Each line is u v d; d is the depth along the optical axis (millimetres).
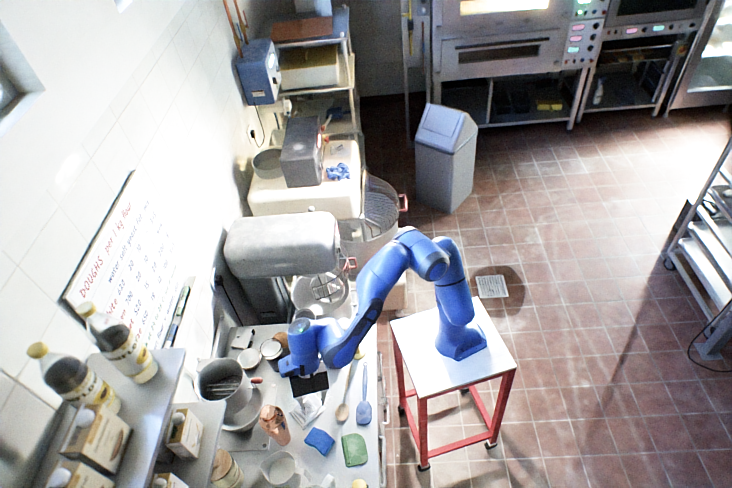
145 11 1619
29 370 1012
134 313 1394
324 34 2892
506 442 2550
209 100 2139
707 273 2899
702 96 4244
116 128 1398
